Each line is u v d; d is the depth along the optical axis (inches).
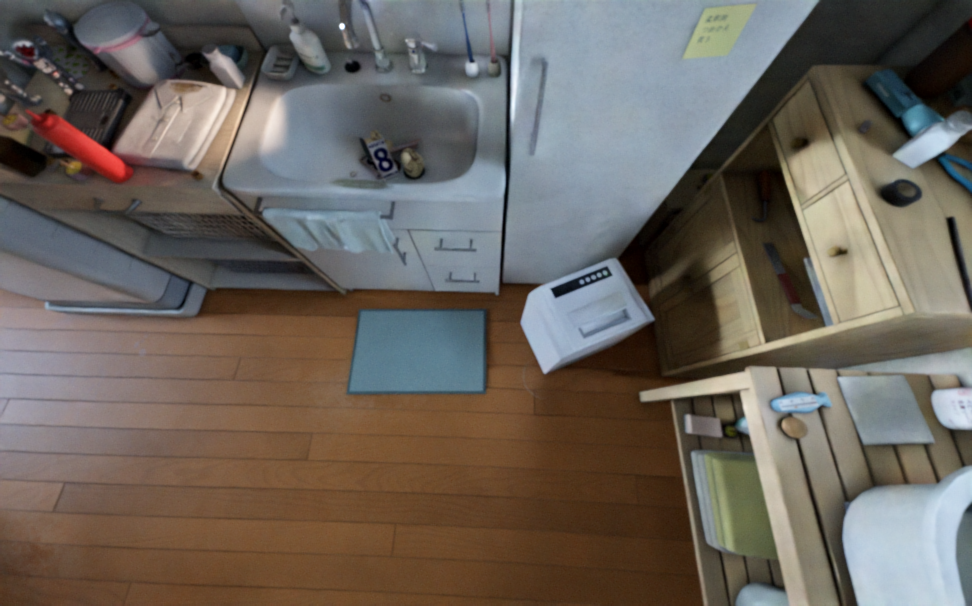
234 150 35.86
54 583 49.62
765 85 43.15
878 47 38.63
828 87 30.61
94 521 52.21
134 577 49.64
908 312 23.77
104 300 57.53
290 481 53.29
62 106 38.47
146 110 36.18
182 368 59.92
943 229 25.48
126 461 54.98
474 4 35.49
